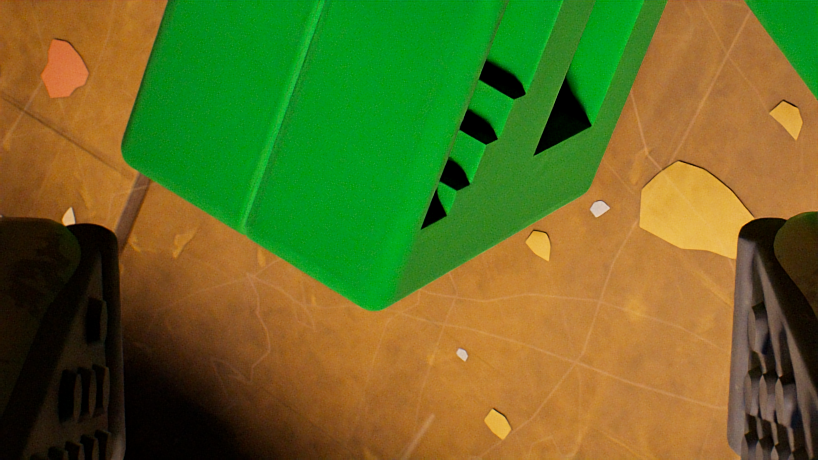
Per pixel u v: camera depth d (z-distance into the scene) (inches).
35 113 11.35
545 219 10.16
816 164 9.52
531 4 8.43
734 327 5.18
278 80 8.25
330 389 10.88
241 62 8.31
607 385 10.19
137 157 8.61
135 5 10.95
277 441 11.08
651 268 9.97
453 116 7.99
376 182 8.15
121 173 11.19
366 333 10.72
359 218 8.21
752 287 5.08
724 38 9.60
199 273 11.10
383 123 8.08
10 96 11.40
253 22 8.25
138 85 11.04
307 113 8.22
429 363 10.60
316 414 10.94
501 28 8.51
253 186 8.40
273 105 8.28
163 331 11.26
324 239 8.30
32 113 11.36
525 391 10.39
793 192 9.59
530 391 10.38
